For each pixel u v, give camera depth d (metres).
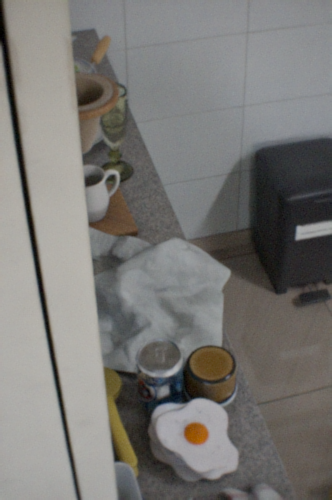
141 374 1.215
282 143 2.627
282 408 2.371
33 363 0.313
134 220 1.608
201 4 2.215
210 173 2.632
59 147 0.252
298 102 2.532
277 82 2.460
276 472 1.198
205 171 2.621
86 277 0.292
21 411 0.330
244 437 1.245
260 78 2.434
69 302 0.298
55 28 0.225
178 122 2.466
